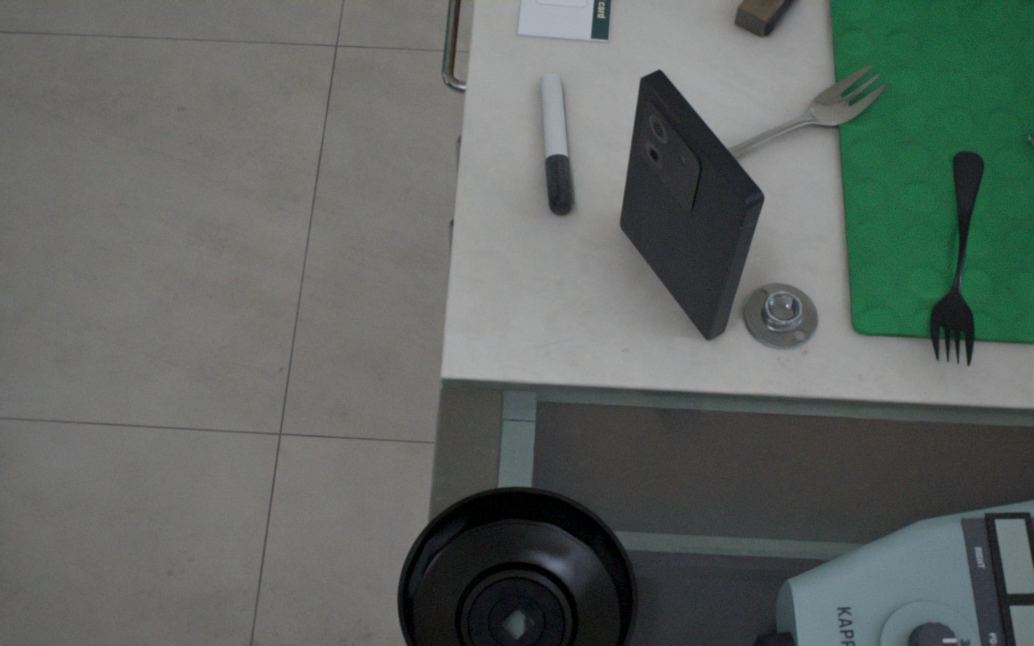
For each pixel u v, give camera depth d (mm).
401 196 1889
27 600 1623
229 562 1649
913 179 823
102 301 1808
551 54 867
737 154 828
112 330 1789
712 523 938
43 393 1746
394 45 2007
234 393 1751
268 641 1606
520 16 879
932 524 666
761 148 837
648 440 824
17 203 1875
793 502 898
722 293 727
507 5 885
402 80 1979
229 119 1944
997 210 814
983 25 878
